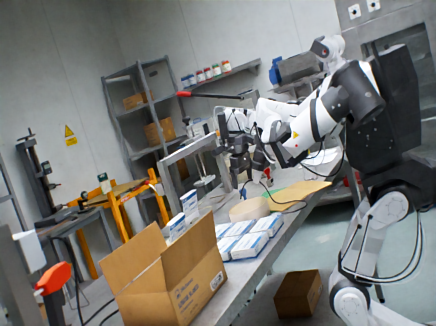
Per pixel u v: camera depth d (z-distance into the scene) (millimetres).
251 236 1507
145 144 5266
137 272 1276
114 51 5083
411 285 2648
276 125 1395
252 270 1328
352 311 1562
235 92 4655
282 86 3979
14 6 4058
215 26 4571
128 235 4725
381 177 1486
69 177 4257
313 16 4101
